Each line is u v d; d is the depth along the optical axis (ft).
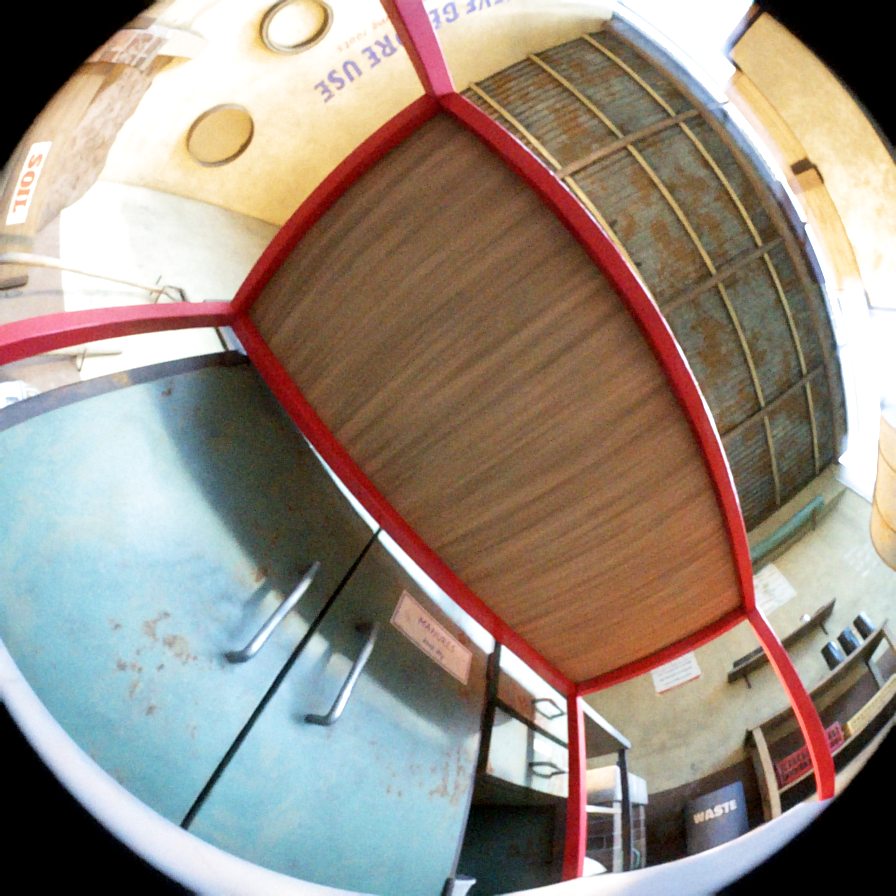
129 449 0.653
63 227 1.215
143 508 0.630
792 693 0.580
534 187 0.882
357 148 0.889
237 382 1.231
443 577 1.463
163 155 2.476
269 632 0.690
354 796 0.559
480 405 1.245
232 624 0.705
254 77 2.302
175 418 0.867
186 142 2.633
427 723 1.029
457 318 1.151
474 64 4.377
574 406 1.173
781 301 5.239
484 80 5.096
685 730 3.961
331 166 6.099
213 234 4.338
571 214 0.866
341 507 1.455
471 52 3.900
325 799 0.489
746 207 4.630
